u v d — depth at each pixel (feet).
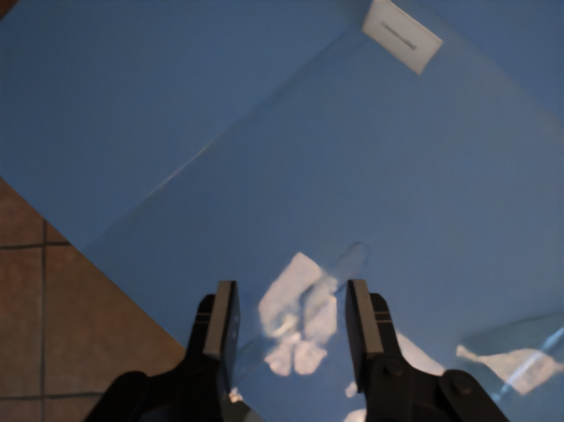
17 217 4.025
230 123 1.527
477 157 1.471
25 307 3.879
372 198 1.462
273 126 1.519
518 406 1.332
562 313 1.373
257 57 1.566
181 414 0.349
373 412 0.346
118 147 1.530
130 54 1.589
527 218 1.429
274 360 1.387
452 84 1.518
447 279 1.407
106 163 1.522
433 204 1.450
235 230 1.463
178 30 1.598
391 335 0.441
